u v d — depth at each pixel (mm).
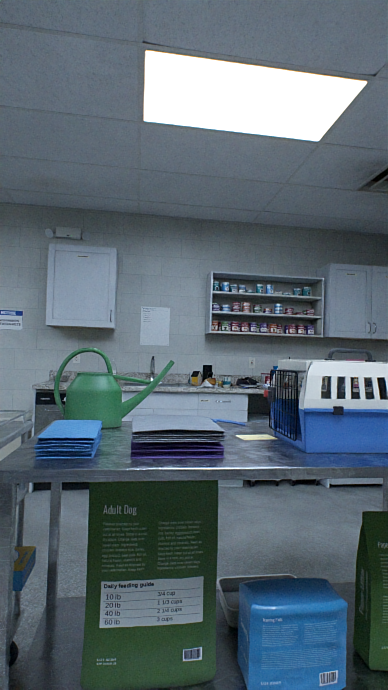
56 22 1709
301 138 2532
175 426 1043
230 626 1384
